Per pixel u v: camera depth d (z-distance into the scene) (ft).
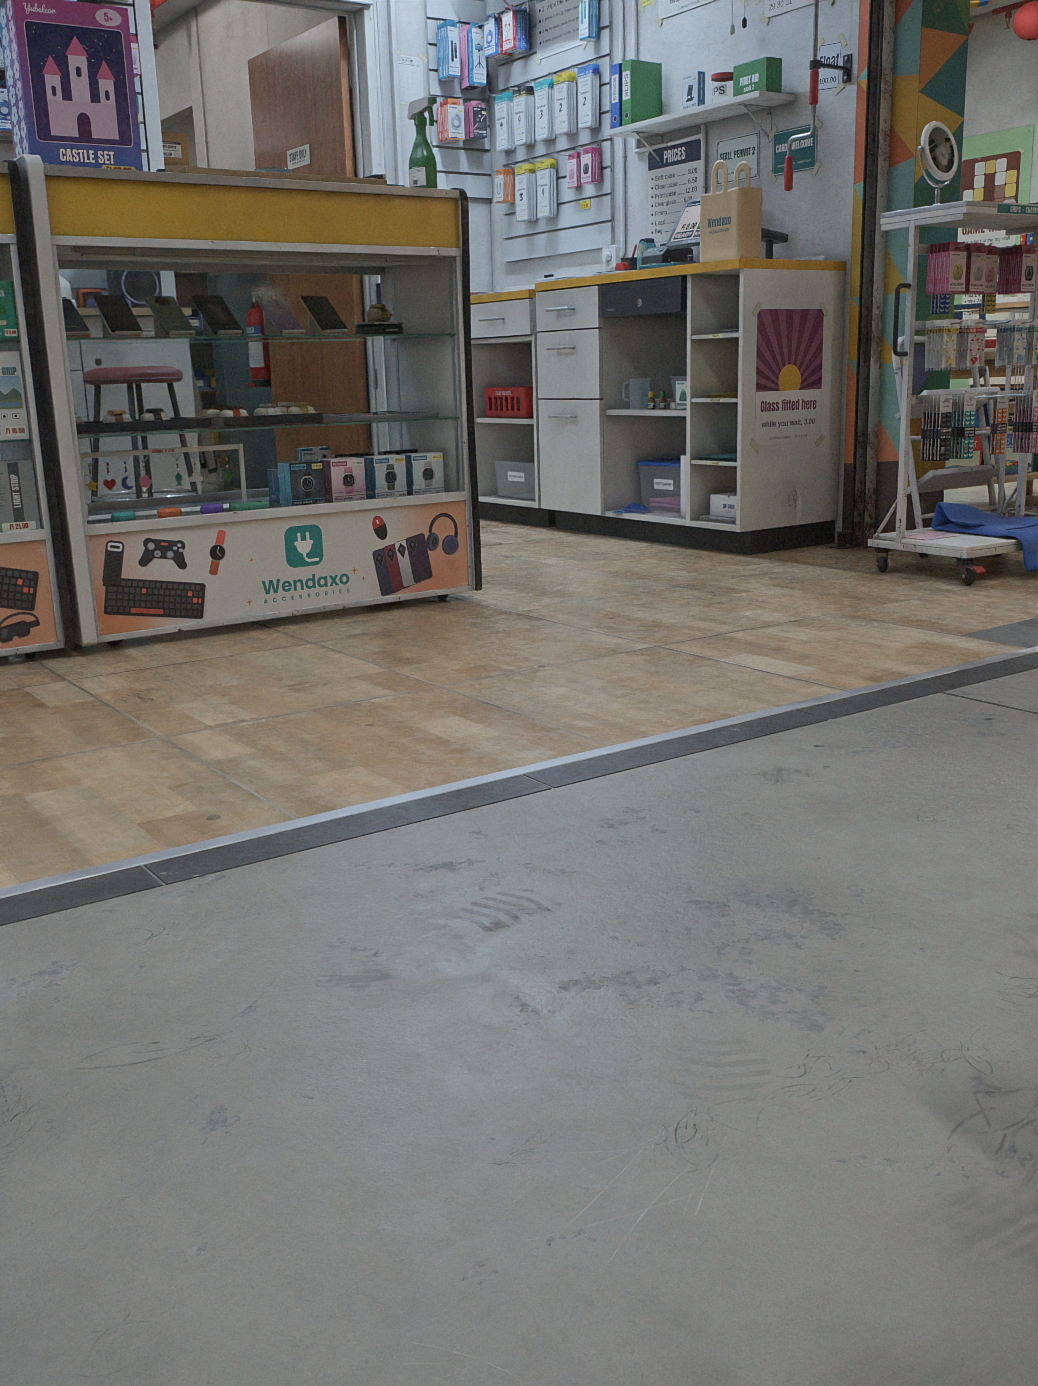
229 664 9.329
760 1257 2.986
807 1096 3.633
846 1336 2.736
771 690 8.135
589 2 16.124
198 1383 2.661
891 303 13.456
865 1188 3.223
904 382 11.829
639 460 15.695
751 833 5.675
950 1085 3.667
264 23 20.335
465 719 7.670
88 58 9.463
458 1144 3.457
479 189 18.752
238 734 7.492
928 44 12.732
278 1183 3.312
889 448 13.784
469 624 10.539
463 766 6.759
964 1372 2.630
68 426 9.371
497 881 5.226
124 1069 3.883
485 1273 2.960
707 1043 3.933
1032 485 18.999
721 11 14.707
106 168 9.677
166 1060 3.927
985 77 25.759
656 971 4.410
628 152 16.361
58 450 9.374
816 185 14.008
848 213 13.721
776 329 13.456
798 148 14.112
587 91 16.462
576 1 16.581
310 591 10.771
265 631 10.499
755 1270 2.943
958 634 9.611
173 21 23.165
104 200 9.262
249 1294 2.915
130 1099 3.720
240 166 21.893
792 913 4.841
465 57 17.984
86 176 9.138
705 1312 2.818
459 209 10.866
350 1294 2.905
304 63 18.483
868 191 13.313
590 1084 3.727
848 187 13.665
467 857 5.493
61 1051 3.998
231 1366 2.704
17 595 9.439
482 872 5.324
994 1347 2.694
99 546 9.709
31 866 5.538
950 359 11.649
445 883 5.221
